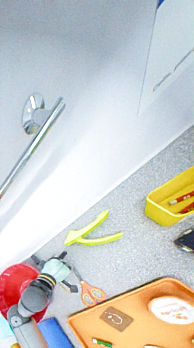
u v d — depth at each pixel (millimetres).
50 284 318
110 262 394
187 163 313
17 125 213
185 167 314
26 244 549
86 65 184
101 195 439
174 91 250
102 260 410
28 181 305
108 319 369
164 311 265
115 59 189
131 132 290
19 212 379
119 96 227
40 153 262
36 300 285
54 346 460
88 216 462
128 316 342
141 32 176
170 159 335
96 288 404
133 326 335
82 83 198
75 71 185
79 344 419
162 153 348
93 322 399
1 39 146
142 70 209
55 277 330
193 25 185
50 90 192
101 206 436
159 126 302
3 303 578
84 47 170
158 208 289
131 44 182
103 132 270
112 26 164
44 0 136
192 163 307
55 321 473
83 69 186
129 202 383
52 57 168
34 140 186
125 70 202
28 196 342
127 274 361
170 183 282
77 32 159
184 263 293
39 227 477
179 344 279
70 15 148
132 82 217
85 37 164
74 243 484
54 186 343
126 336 341
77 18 151
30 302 290
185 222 301
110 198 421
